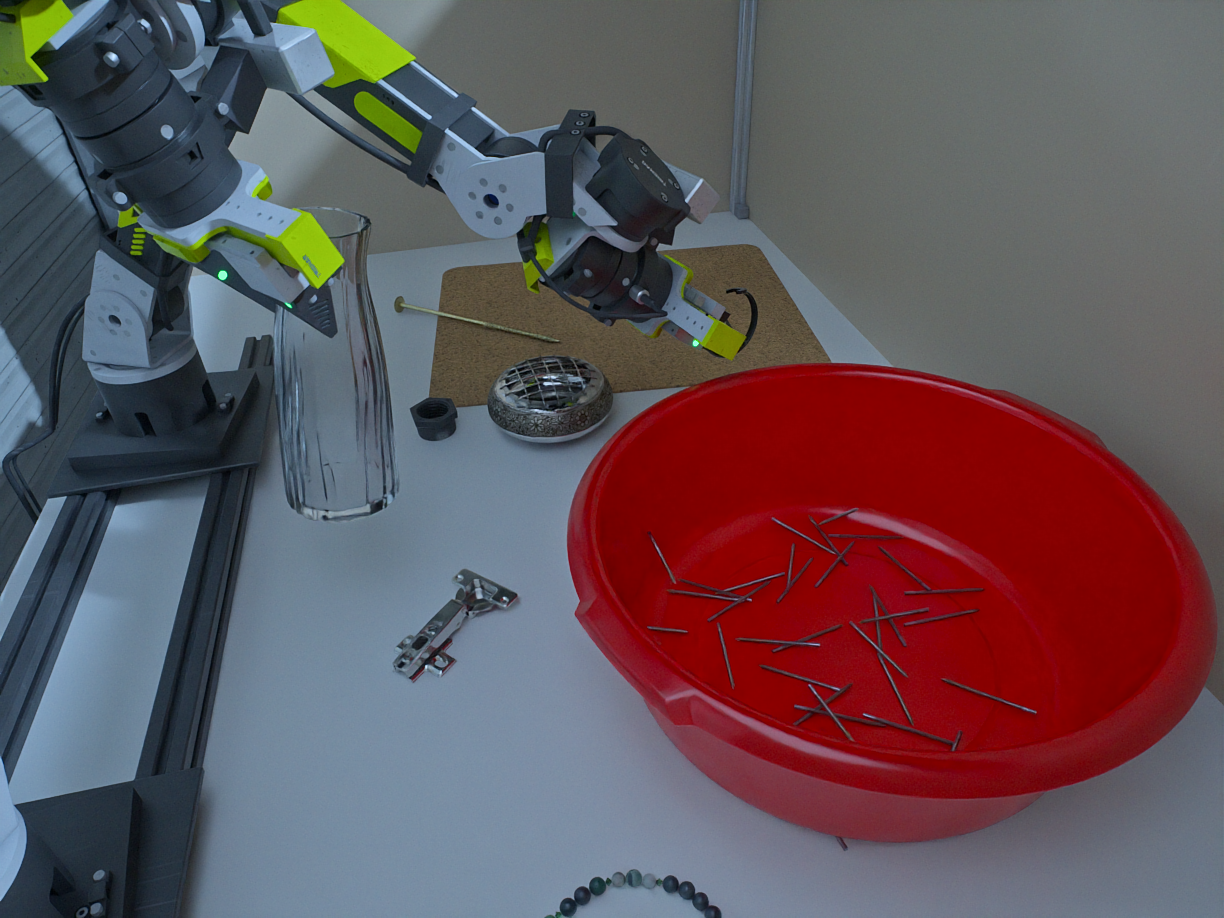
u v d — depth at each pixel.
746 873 0.505
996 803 0.469
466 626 0.671
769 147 1.201
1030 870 0.500
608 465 0.601
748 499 0.741
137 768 0.545
